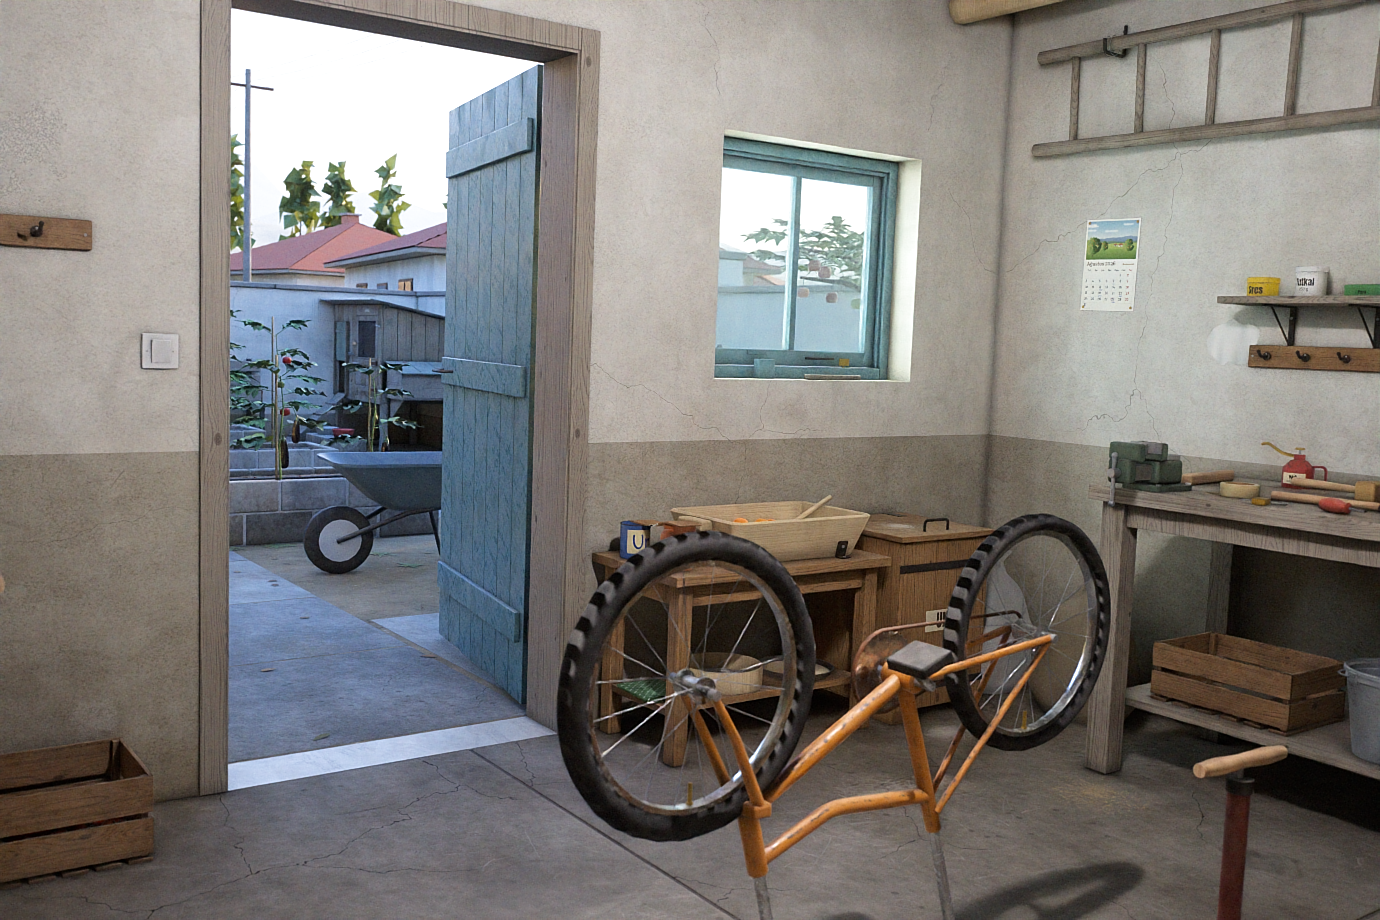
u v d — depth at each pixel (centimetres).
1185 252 424.6
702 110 401.6
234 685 431.3
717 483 419.7
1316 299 369.0
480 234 451.5
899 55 448.0
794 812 335.1
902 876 297.2
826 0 426.4
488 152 435.9
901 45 448.1
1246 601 410.0
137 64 305.1
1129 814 342.6
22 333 296.4
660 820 199.2
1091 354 455.7
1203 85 417.8
